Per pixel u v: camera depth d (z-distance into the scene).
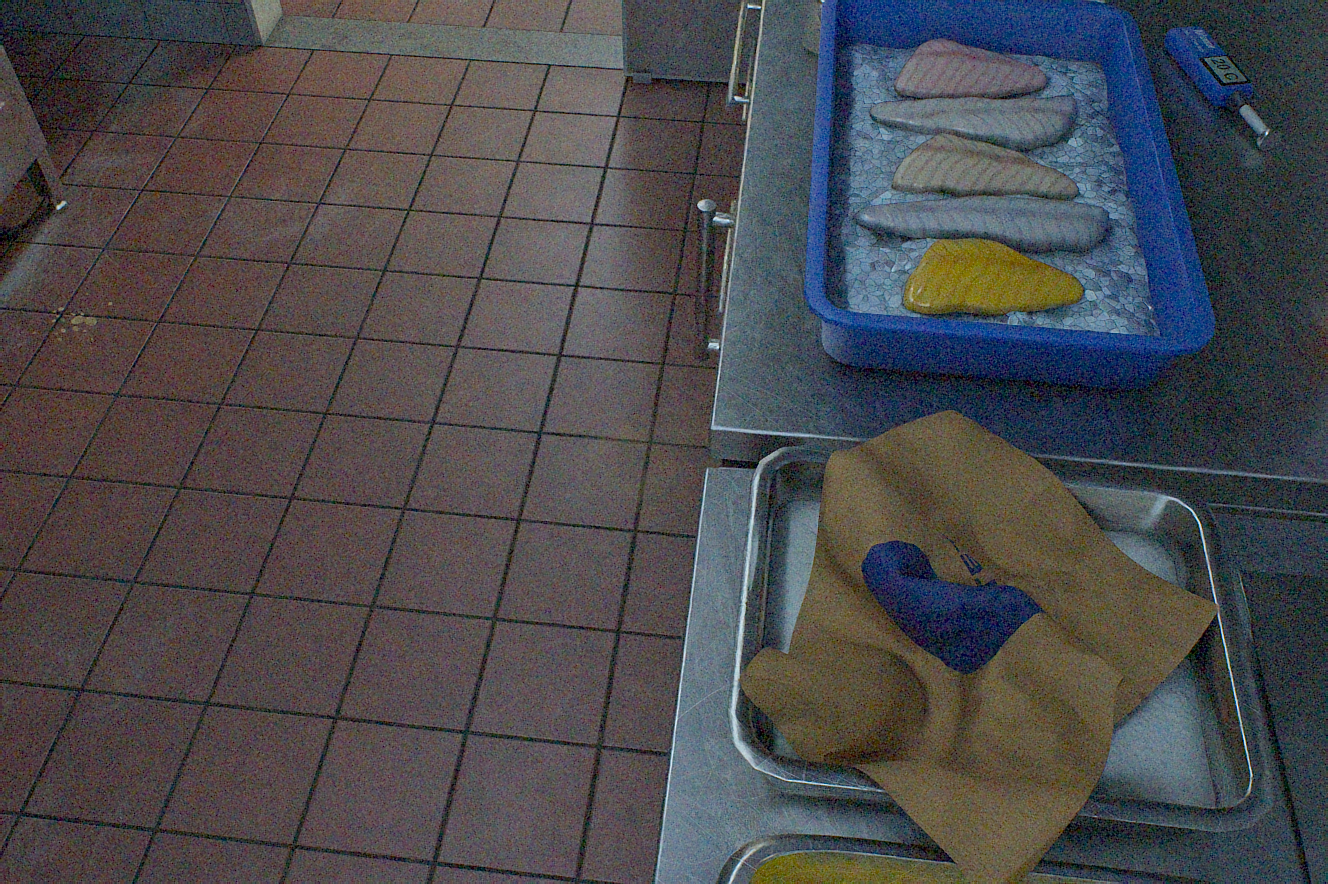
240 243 2.536
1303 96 1.293
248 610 1.937
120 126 2.815
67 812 1.715
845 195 1.140
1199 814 0.698
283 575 1.982
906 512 0.799
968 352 0.985
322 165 2.714
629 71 2.914
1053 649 0.702
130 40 3.061
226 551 2.014
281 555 2.008
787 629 0.825
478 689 1.842
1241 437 0.975
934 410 0.995
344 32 3.080
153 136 2.788
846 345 0.997
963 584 0.758
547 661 1.874
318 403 2.234
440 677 1.856
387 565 1.994
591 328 2.364
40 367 2.298
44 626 1.918
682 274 2.468
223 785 1.741
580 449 2.159
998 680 0.720
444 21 3.117
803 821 0.764
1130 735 0.771
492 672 1.862
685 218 2.587
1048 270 1.049
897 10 1.295
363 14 3.141
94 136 2.789
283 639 1.901
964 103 1.207
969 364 0.997
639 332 2.356
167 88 2.918
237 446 2.166
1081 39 1.292
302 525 2.049
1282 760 0.785
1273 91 1.299
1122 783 0.752
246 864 1.665
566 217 2.590
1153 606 0.814
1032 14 1.280
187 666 1.870
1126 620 0.813
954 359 0.994
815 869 0.697
